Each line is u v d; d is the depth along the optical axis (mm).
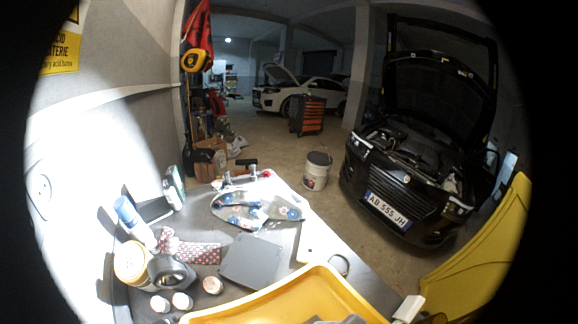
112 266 111
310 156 1721
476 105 371
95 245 93
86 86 97
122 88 281
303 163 2340
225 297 197
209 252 281
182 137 1827
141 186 449
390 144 1331
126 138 365
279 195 450
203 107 2330
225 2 3110
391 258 911
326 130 4054
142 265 141
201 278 222
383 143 1327
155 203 356
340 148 3010
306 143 3067
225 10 3555
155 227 300
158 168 745
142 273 127
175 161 1354
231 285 224
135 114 453
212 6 3185
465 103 510
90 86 114
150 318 87
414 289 546
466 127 649
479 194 680
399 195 903
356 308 162
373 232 1212
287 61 6264
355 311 161
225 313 155
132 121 422
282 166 2217
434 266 642
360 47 2983
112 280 85
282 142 3007
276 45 9657
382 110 2216
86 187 120
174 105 1556
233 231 351
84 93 97
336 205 1570
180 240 292
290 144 2951
